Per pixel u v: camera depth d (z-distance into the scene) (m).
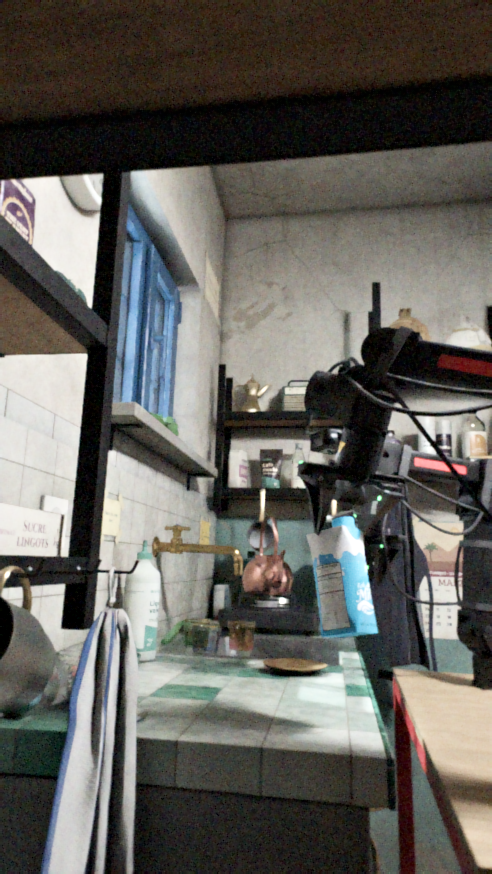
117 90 0.222
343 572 0.744
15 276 0.574
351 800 0.637
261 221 2.611
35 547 0.651
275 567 1.814
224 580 2.288
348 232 2.532
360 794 0.637
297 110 0.224
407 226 2.495
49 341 0.752
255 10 0.189
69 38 0.201
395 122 0.229
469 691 1.115
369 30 0.195
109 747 0.623
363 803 0.635
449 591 2.150
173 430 1.493
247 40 0.199
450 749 0.751
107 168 0.260
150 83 0.218
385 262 2.475
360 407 0.753
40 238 0.969
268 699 0.890
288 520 2.300
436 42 0.198
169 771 0.672
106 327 0.758
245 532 2.316
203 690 0.938
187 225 1.942
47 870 0.542
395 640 1.887
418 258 2.456
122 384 1.638
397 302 2.428
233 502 2.350
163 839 0.658
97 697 0.616
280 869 0.633
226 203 2.526
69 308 0.652
